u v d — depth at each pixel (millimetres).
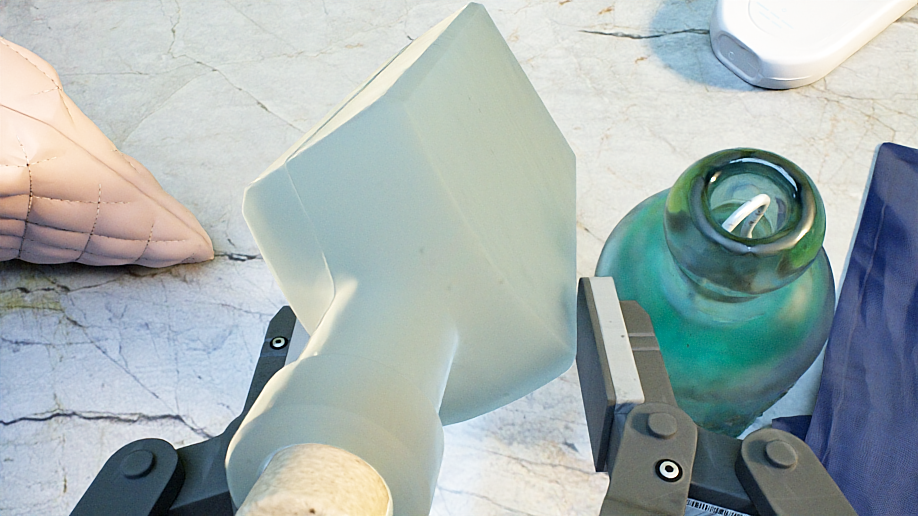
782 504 110
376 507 86
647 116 352
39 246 300
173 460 118
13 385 342
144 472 115
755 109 345
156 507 112
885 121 333
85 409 332
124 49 420
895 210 314
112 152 276
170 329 342
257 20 414
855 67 346
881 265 305
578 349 161
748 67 344
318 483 82
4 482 323
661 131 347
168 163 382
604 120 354
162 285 353
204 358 334
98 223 284
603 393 132
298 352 138
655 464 116
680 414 124
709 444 125
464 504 291
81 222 278
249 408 133
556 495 288
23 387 341
